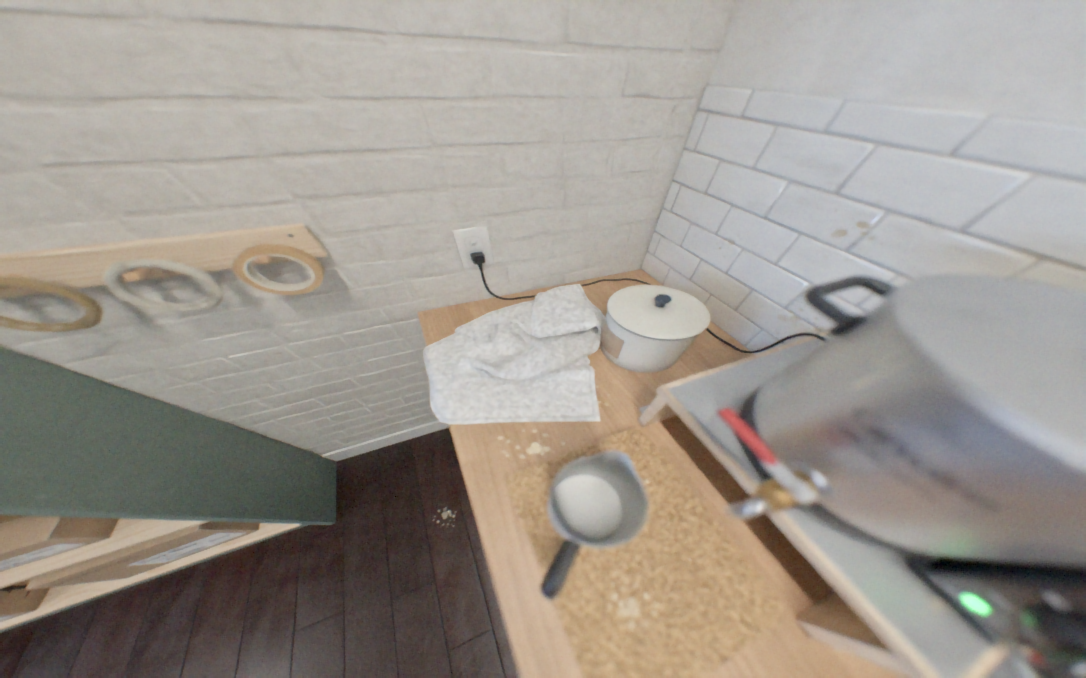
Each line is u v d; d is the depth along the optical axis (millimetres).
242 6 314
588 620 340
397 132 445
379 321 729
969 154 327
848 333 249
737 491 457
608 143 576
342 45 359
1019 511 164
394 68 390
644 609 348
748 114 503
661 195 727
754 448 262
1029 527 167
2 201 363
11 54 290
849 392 223
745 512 249
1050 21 269
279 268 543
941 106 336
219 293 478
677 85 533
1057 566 200
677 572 374
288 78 365
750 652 333
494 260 704
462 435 508
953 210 351
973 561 239
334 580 972
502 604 355
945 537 209
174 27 311
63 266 417
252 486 819
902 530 228
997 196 321
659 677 310
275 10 323
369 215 524
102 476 535
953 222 354
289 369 751
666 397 413
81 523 628
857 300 466
